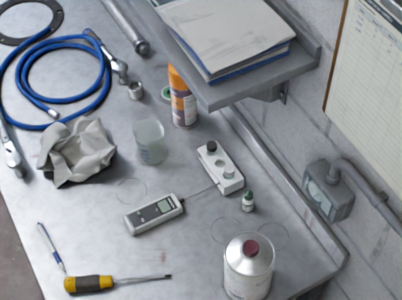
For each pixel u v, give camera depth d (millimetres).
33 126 1482
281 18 979
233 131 1479
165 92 1544
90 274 1251
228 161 1380
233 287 1160
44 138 1396
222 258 1269
